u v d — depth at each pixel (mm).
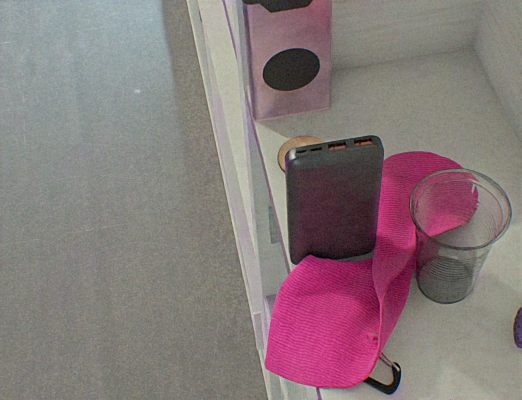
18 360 1695
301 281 690
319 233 678
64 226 1878
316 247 692
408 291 689
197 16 2080
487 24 810
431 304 690
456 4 808
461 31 836
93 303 1764
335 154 611
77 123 2050
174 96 2090
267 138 797
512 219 735
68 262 1824
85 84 2124
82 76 2140
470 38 846
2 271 1817
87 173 1961
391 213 723
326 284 697
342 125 803
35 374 1676
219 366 1672
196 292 1770
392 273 667
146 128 2033
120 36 2219
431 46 844
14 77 2147
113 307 1756
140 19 2253
